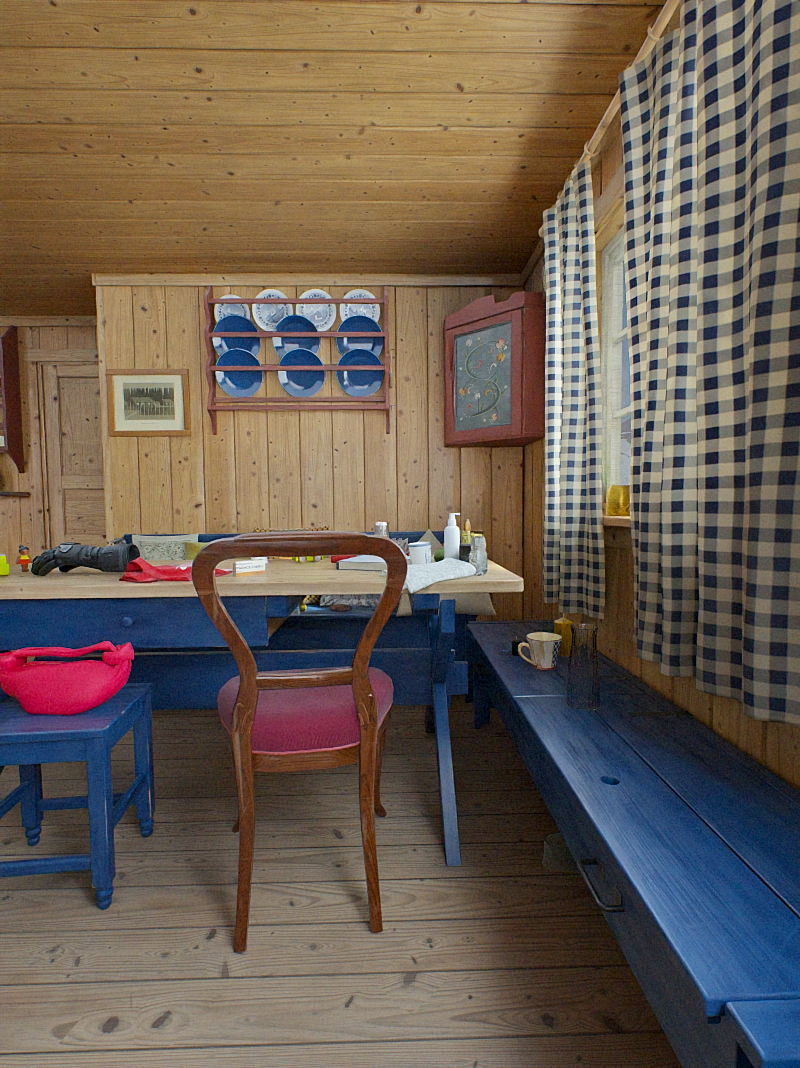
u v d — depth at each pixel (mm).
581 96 1669
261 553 1174
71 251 2645
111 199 2200
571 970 1124
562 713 1333
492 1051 959
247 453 2976
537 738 1208
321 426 2978
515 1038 982
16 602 1554
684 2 1081
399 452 2997
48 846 1553
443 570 1563
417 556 1795
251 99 1667
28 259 2722
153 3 1347
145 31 1426
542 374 2556
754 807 915
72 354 3534
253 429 2969
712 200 983
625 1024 1006
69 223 2381
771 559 881
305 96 1657
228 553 1169
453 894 1346
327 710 1293
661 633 1231
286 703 1323
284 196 2190
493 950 1176
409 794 1814
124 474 2965
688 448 1113
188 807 1748
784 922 664
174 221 2373
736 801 934
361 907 1306
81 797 1570
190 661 1870
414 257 2741
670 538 1132
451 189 2153
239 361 2894
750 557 904
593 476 1681
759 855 791
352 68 1553
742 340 957
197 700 1879
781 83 864
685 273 1101
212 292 2910
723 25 953
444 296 2955
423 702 1900
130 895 1354
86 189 2129
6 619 1556
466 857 1487
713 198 981
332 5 1357
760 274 886
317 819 1674
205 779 1927
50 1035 996
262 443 2976
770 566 881
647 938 755
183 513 2986
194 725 2405
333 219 2369
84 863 1294
